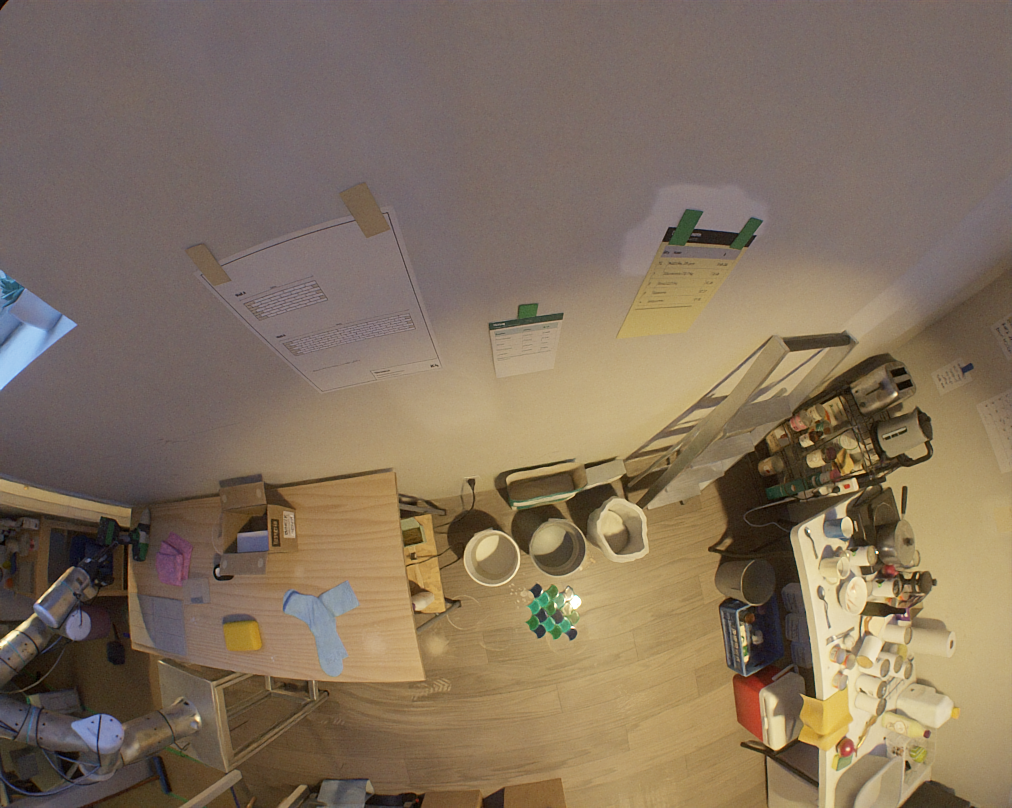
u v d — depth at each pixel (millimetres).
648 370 622
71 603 346
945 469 638
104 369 235
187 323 245
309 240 222
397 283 299
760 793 910
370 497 867
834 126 151
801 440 1201
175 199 136
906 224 246
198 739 503
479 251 286
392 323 354
